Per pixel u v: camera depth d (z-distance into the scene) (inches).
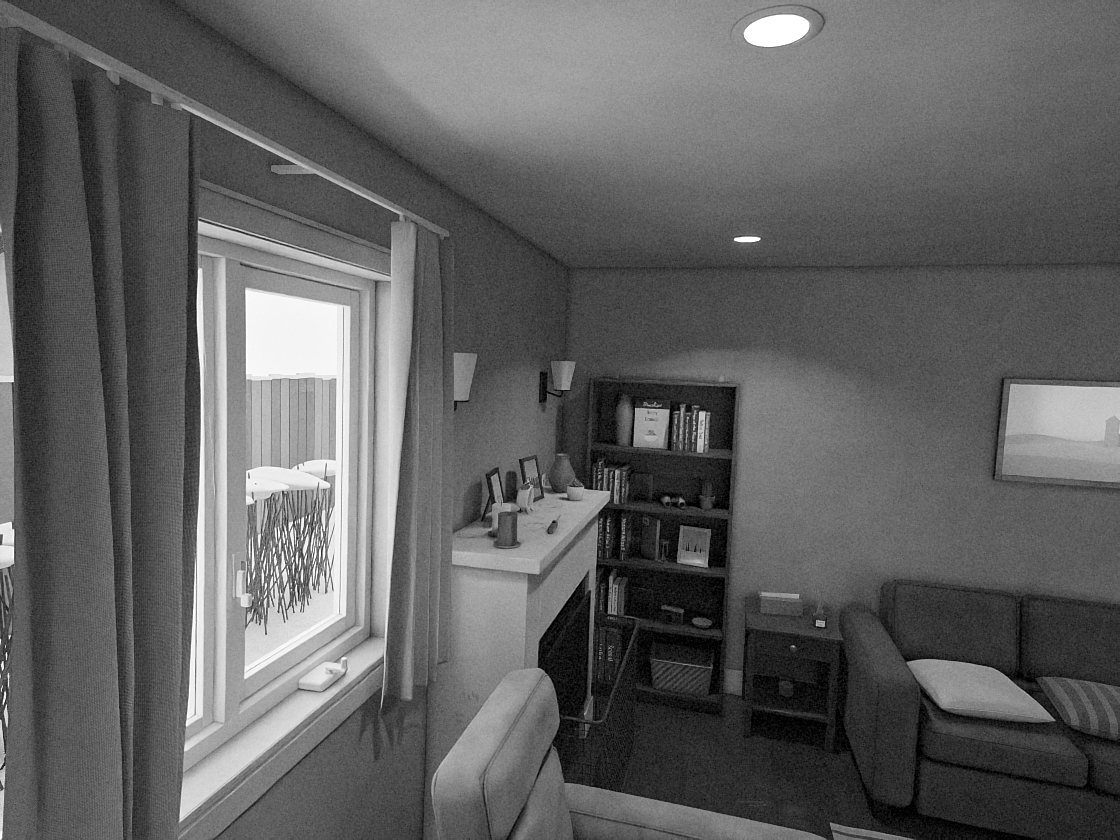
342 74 55.01
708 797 114.66
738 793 116.14
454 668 89.70
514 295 116.99
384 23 46.52
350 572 80.01
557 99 57.97
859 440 141.02
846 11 43.02
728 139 66.29
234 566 59.04
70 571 35.32
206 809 52.33
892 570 141.34
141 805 41.50
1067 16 43.44
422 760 90.94
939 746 107.14
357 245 66.96
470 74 53.80
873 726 110.44
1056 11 42.88
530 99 58.21
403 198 76.59
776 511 146.23
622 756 113.54
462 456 98.00
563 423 156.77
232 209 50.48
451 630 89.41
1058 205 88.04
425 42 48.90
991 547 136.50
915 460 138.70
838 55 48.73
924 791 108.91
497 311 109.00
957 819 108.04
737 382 146.28
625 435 145.14
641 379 140.61
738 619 149.97
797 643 129.69
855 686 122.46
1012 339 132.95
